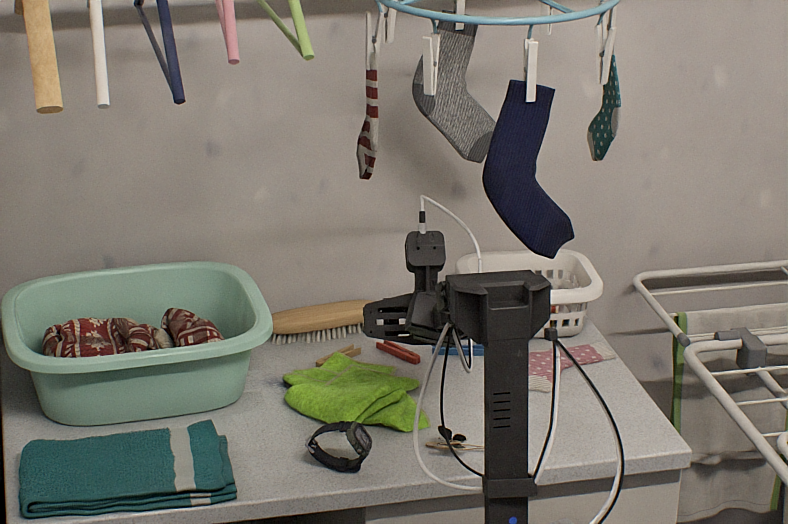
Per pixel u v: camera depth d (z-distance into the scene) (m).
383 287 2.426
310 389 2.125
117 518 1.900
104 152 2.241
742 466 2.514
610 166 2.433
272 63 2.246
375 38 1.967
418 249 2.010
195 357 2.052
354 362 2.250
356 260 2.397
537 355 2.257
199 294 2.294
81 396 2.059
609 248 2.489
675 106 2.418
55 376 2.044
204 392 2.107
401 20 2.265
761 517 2.773
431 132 2.343
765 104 2.452
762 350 2.258
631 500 2.089
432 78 1.886
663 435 2.087
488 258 2.393
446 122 2.203
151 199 2.285
